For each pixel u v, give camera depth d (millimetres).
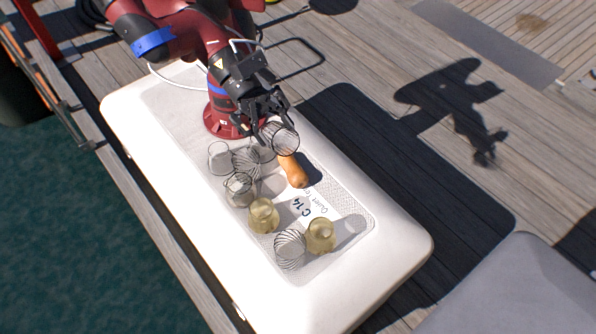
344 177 1222
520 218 1823
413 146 2053
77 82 2318
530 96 2244
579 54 2436
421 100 2231
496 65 2386
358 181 1219
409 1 2742
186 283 1591
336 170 1236
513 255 810
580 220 1817
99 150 1959
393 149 2043
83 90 2282
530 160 2002
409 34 2548
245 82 876
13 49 1460
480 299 759
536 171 1965
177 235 1782
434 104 2214
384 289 1084
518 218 1823
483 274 792
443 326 735
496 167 1979
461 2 2733
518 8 2692
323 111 2188
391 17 2645
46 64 2301
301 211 1152
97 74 2354
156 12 1110
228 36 894
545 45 2483
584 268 1693
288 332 994
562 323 728
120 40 2524
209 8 982
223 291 1643
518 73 2341
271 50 2468
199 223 1169
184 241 1766
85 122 2058
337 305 1027
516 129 2113
